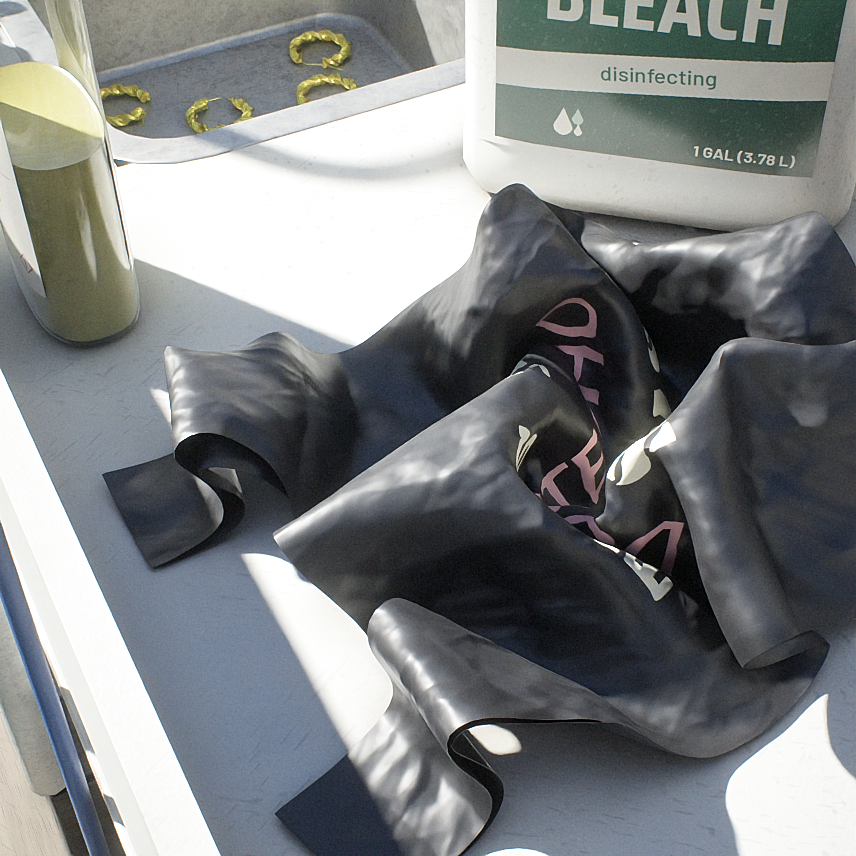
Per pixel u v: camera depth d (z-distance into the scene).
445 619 0.505
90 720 0.489
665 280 0.599
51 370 0.657
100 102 0.605
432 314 0.622
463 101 0.805
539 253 0.577
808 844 0.486
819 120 0.659
